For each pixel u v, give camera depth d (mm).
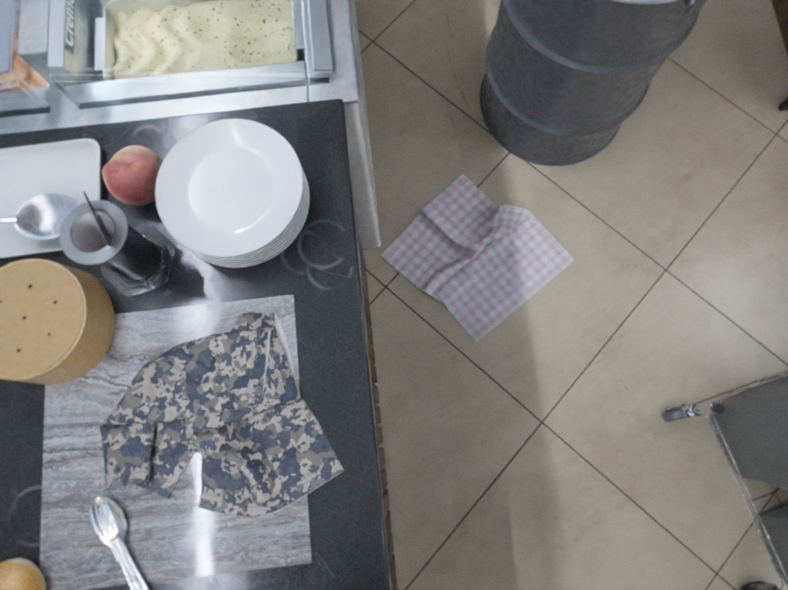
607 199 1813
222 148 813
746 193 1814
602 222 1796
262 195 797
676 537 1587
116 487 767
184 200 795
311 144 880
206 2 1027
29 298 753
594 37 1253
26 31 855
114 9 1016
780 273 1754
